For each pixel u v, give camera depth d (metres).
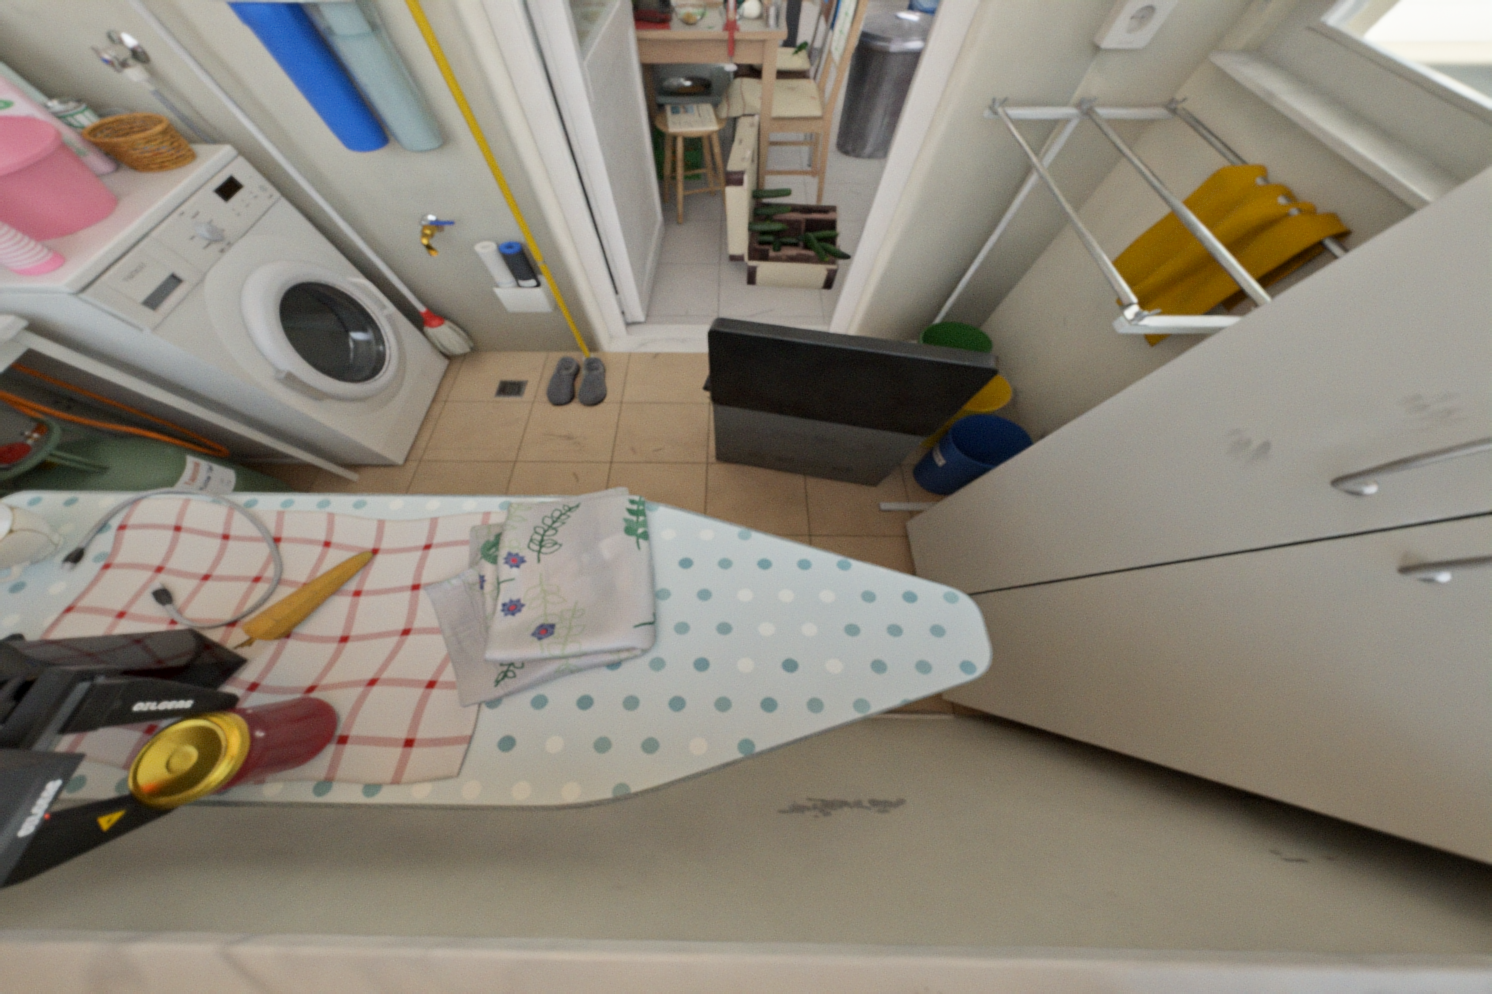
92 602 0.428
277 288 1.020
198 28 0.825
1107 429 0.623
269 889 0.333
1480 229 0.315
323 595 0.416
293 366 1.065
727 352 0.875
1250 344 0.453
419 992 0.207
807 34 3.542
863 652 0.404
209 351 0.924
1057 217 1.178
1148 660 0.557
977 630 0.413
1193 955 0.217
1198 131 0.816
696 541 0.459
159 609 0.425
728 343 0.847
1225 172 0.757
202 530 0.466
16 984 0.209
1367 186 0.633
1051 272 1.252
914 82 0.966
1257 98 0.767
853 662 0.399
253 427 1.216
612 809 0.490
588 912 0.310
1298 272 0.708
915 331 1.627
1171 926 0.302
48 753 0.216
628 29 1.373
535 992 0.207
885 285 1.414
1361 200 0.639
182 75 0.896
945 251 1.286
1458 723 0.322
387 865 0.369
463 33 0.828
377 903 0.317
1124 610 0.592
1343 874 0.372
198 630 0.415
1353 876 0.369
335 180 1.103
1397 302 0.354
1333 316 0.391
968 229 1.216
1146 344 0.964
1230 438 0.470
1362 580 0.371
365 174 1.087
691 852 0.396
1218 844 0.423
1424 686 0.337
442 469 1.489
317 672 0.396
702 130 1.822
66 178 0.748
